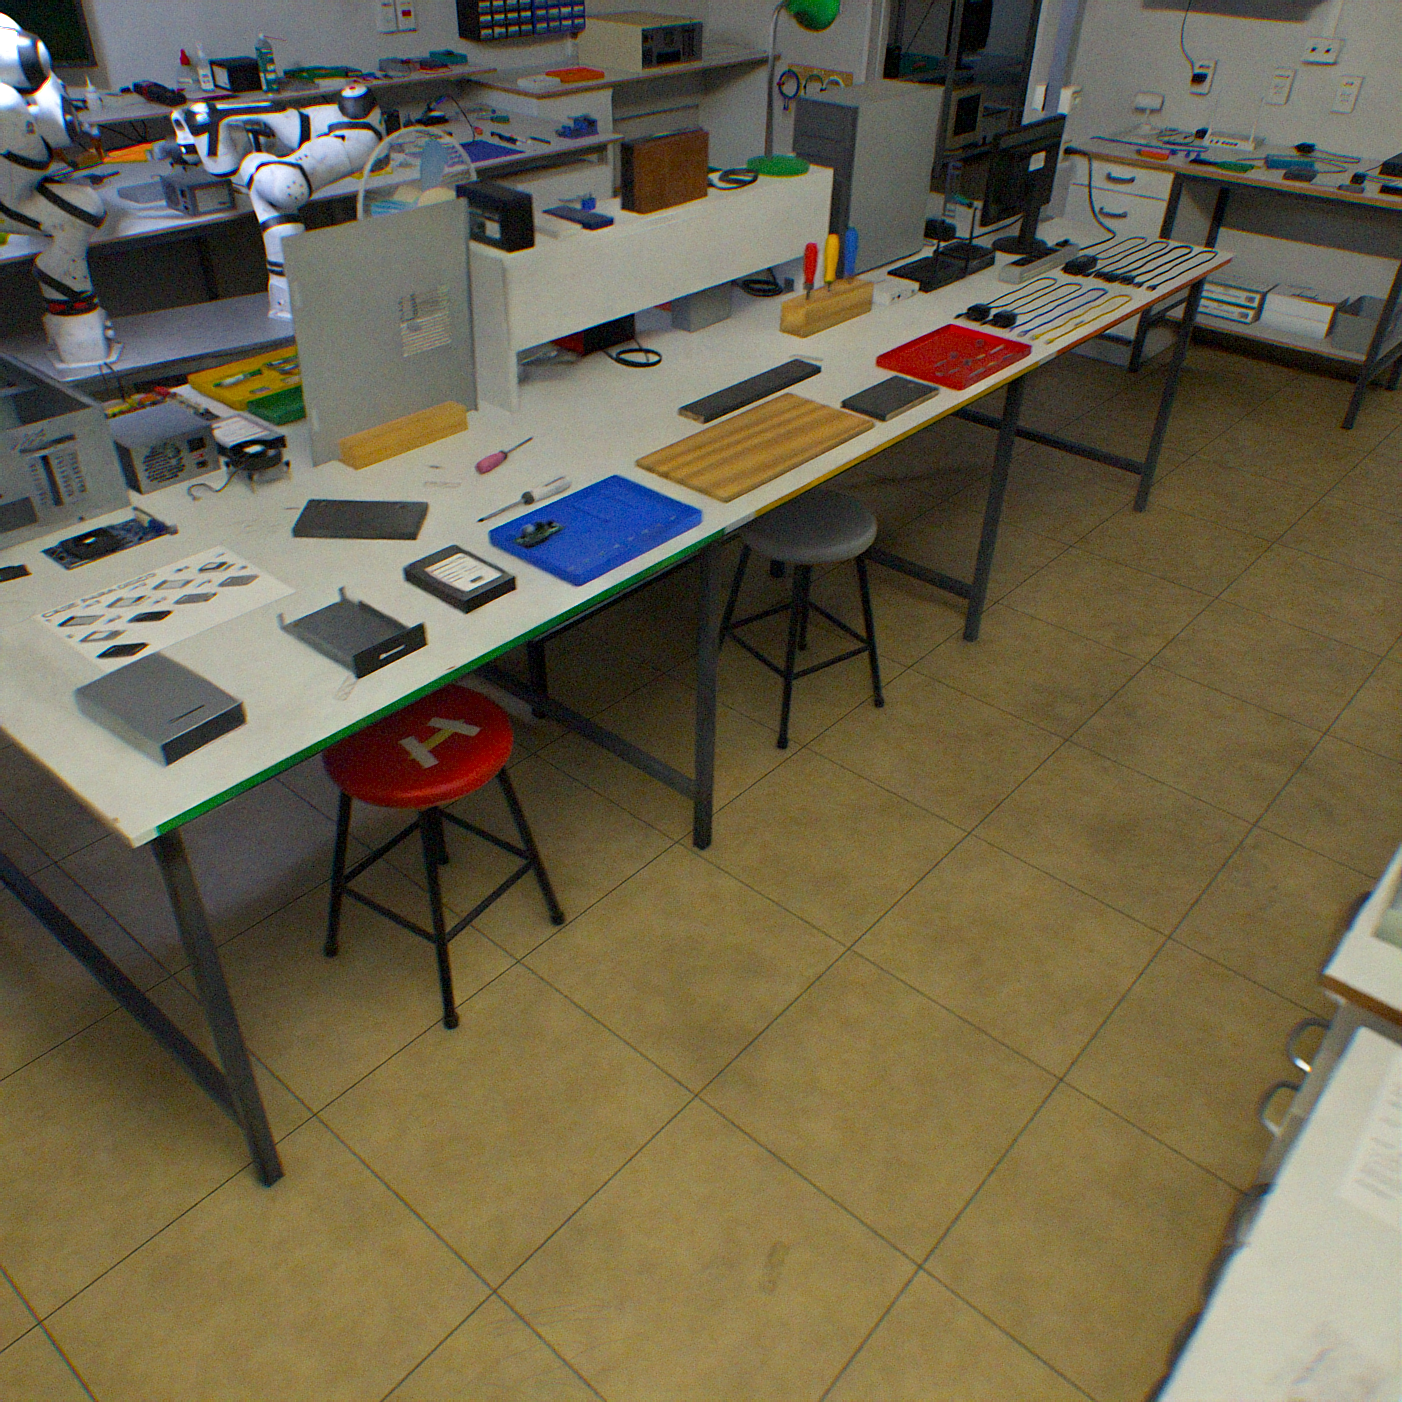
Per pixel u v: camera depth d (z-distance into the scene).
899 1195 1.932
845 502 2.808
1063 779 2.790
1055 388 4.757
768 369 2.652
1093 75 5.072
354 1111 2.034
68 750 1.525
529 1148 1.984
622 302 2.530
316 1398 1.671
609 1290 1.798
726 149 6.335
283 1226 1.869
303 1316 1.759
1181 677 3.141
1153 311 4.877
